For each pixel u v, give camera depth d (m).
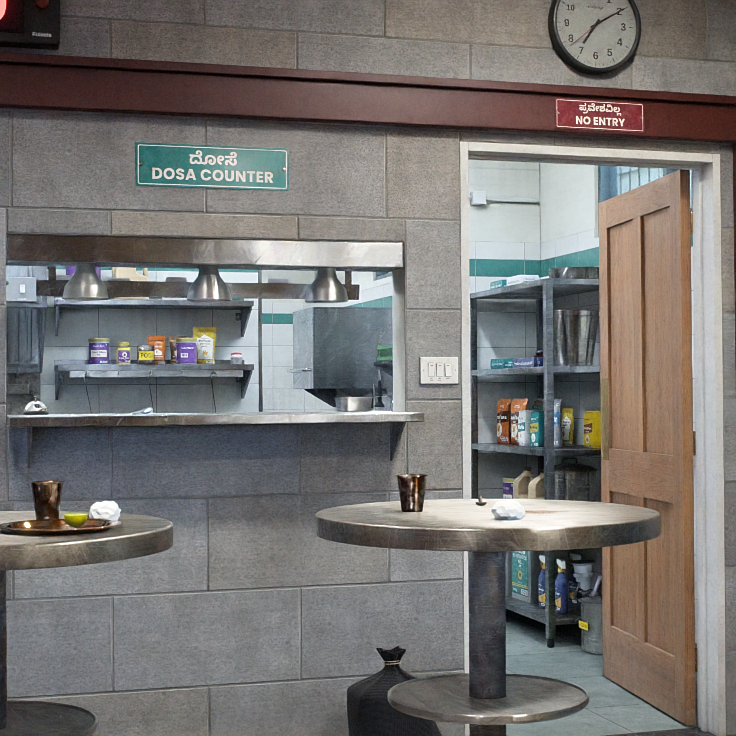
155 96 4.378
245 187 4.503
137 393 7.278
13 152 4.302
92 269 4.425
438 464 4.677
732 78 5.018
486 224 7.850
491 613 2.793
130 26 4.410
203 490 4.451
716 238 4.988
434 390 4.677
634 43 4.866
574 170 7.504
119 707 4.364
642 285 5.541
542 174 7.920
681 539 5.132
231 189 4.493
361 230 4.614
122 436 4.382
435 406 4.677
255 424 4.503
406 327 4.655
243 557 4.484
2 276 4.287
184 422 4.232
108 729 4.353
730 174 5.009
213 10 4.487
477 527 2.503
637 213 5.574
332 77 4.522
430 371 4.657
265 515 4.507
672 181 5.202
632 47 4.865
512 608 7.164
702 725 5.042
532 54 4.799
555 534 2.497
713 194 4.987
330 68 4.594
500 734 2.796
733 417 4.995
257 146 4.520
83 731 2.520
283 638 4.516
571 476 6.871
